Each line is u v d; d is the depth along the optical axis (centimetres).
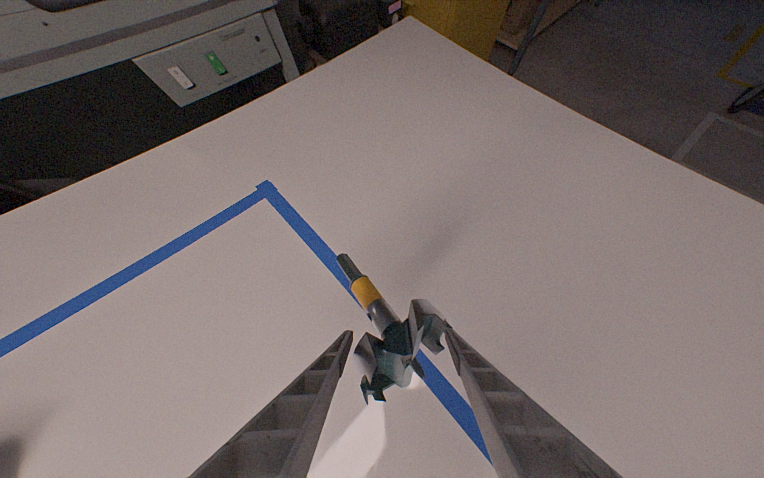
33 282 32.9
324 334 30.6
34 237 35.3
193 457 25.9
